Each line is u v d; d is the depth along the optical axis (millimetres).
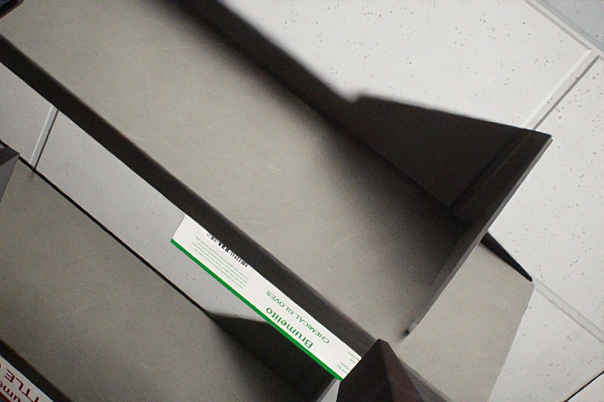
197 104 668
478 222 684
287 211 631
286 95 743
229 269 658
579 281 716
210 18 760
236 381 884
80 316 843
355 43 709
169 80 672
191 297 933
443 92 694
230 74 722
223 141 652
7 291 820
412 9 673
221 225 595
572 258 709
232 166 636
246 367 903
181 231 662
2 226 872
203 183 606
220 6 750
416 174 739
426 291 648
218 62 726
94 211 940
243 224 597
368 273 628
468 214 734
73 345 815
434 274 668
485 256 722
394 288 631
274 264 589
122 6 713
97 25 676
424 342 605
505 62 659
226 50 746
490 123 688
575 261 709
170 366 855
